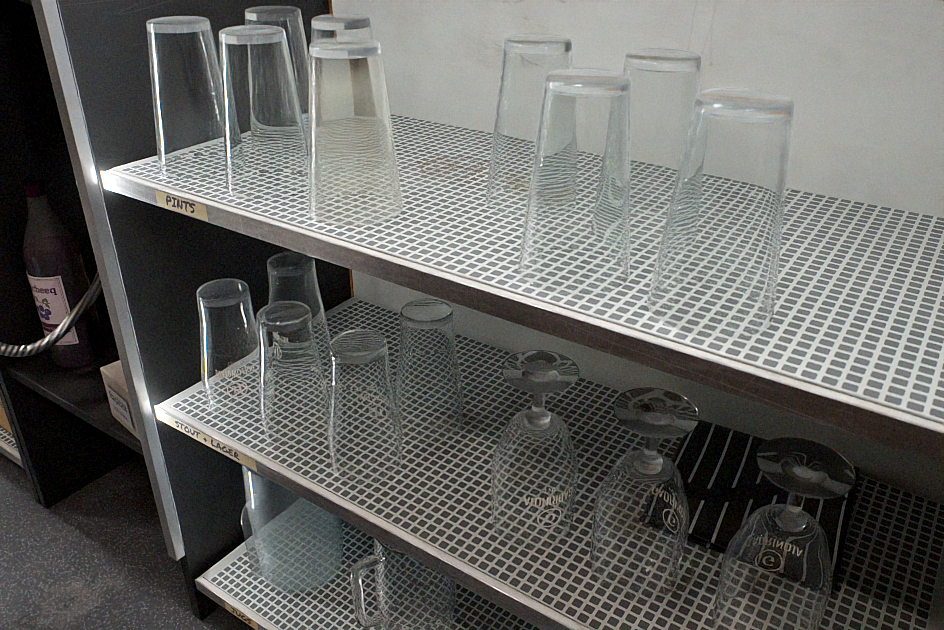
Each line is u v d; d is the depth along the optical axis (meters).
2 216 1.194
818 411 0.473
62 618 1.189
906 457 0.840
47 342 1.157
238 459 0.914
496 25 0.918
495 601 0.736
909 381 0.477
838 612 0.703
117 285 0.906
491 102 0.964
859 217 0.721
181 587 1.244
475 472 0.871
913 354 0.506
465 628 1.057
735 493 0.828
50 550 1.312
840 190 0.772
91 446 1.441
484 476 0.866
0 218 1.192
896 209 0.740
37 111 1.194
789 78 0.758
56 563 1.287
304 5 1.021
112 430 1.119
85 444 1.429
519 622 1.066
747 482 0.846
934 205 0.729
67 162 1.255
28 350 1.147
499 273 0.611
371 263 0.650
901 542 0.780
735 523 0.784
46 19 0.759
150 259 0.933
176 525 1.088
